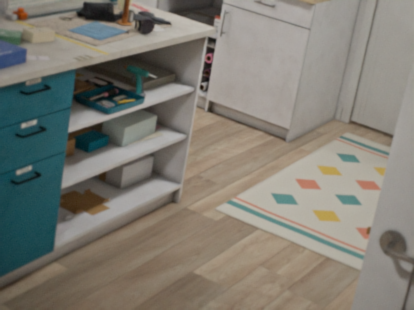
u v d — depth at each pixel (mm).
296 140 5444
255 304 3585
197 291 3602
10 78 2965
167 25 3930
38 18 3690
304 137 5518
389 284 2119
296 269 3918
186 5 5963
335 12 5397
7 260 3281
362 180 5008
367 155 5398
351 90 5847
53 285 3461
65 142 3364
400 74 5685
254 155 5095
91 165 3708
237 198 4487
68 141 3717
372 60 5765
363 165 5229
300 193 4689
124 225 4026
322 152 5304
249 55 5381
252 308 3553
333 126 5809
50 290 3425
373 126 5849
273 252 4030
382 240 2096
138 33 3724
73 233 3665
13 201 3205
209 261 3852
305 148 5342
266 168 4943
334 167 5119
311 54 5278
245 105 5463
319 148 5359
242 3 5338
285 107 5321
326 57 5495
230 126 5477
